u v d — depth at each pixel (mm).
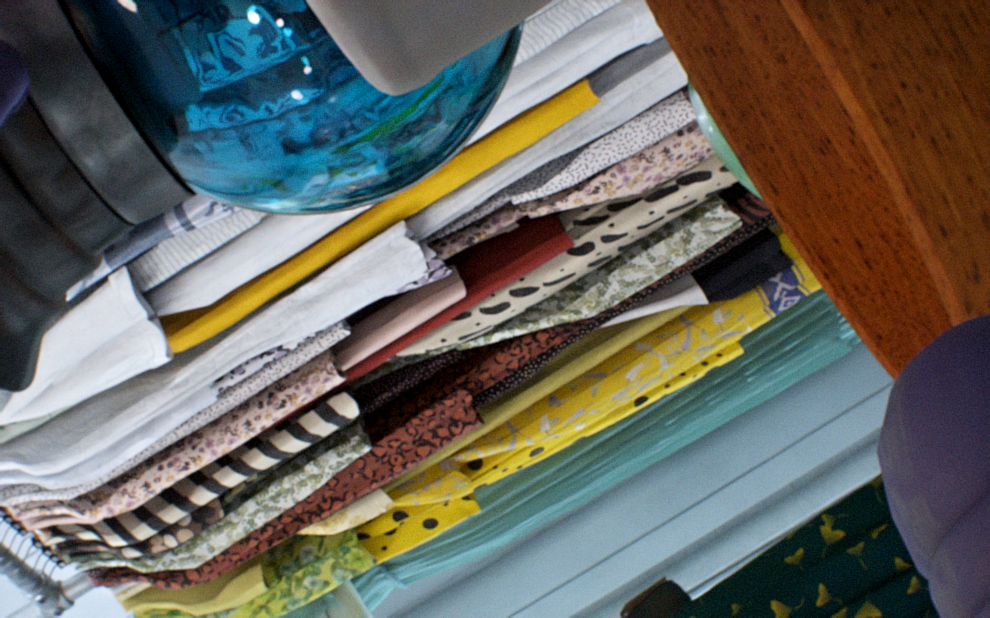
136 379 2136
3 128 382
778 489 3436
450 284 2228
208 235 1999
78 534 2284
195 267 2039
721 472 3505
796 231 325
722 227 2262
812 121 325
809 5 212
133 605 2449
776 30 323
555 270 2249
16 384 413
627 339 2394
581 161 2157
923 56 213
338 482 2319
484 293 2227
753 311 2396
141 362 2043
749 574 2607
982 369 91
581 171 2164
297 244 2062
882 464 97
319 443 2309
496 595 3538
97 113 385
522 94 2044
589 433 2507
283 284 2087
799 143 326
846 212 321
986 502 88
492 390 2357
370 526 2458
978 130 216
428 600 3590
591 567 3498
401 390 2367
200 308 2108
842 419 3469
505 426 2418
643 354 2402
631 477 3574
